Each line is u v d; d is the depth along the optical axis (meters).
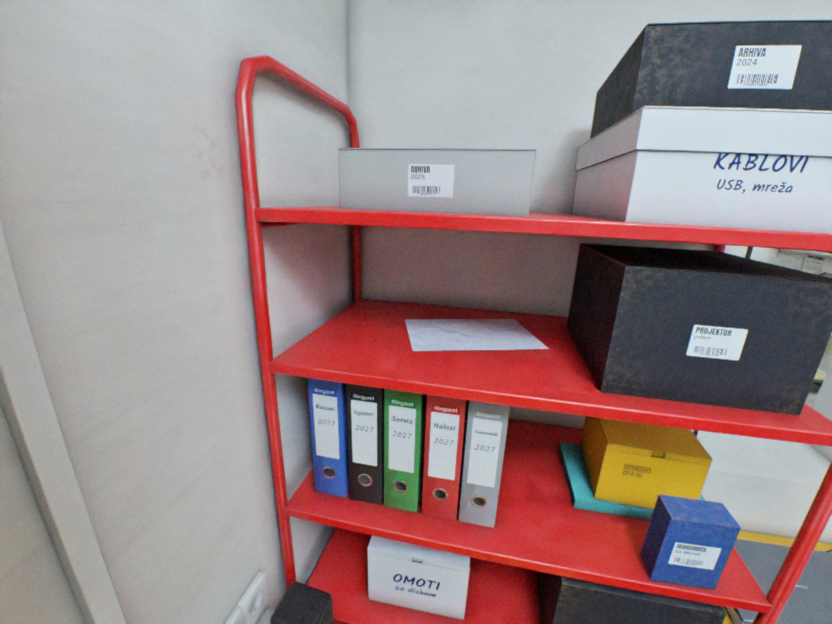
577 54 0.847
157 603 0.507
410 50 0.922
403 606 0.889
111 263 0.408
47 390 0.339
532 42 0.860
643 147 0.480
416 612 0.878
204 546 0.596
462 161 0.572
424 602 0.870
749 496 1.056
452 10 0.877
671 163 0.483
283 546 0.815
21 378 0.317
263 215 0.598
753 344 0.536
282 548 0.821
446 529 0.745
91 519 0.408
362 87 0.973
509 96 0.904
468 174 0.575
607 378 0.599
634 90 0.502
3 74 0.296
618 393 0.602
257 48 0.609
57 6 0.327
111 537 0.433
